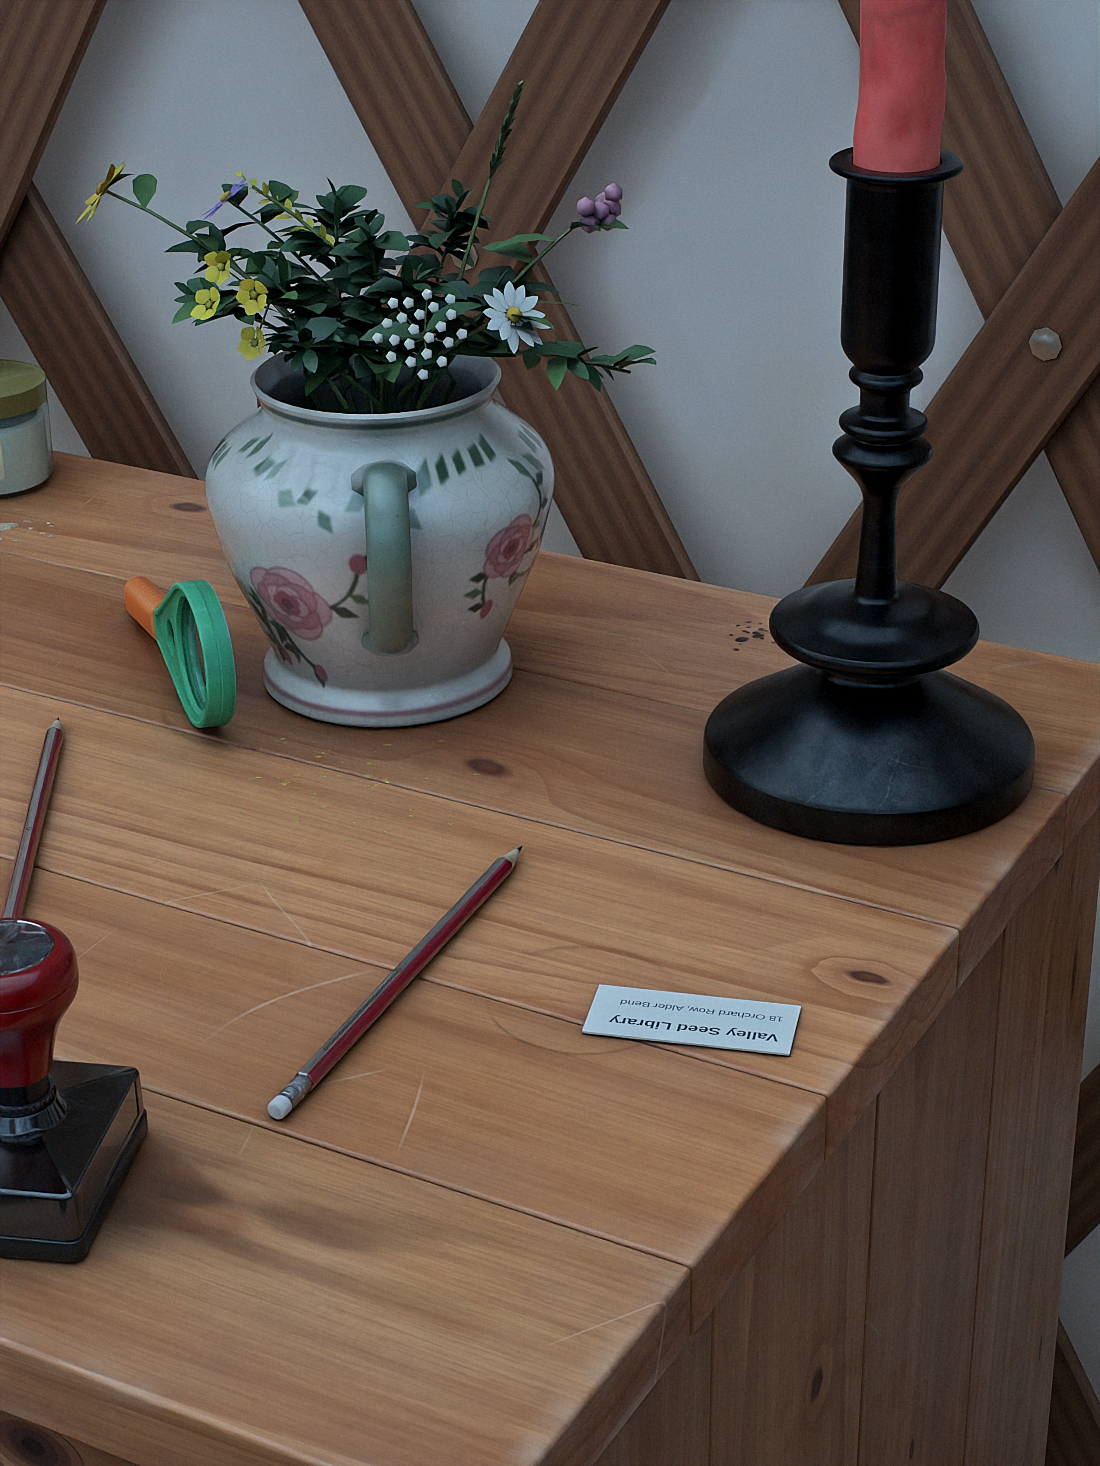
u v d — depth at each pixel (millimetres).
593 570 1265
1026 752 1058
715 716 1087
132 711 1138
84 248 1504
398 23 1331
